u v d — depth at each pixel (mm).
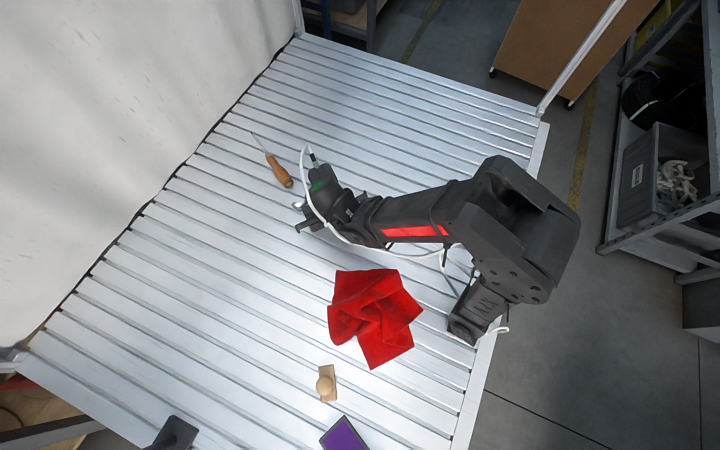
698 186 1579
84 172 549
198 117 736
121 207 643
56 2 425
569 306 1428
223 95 783
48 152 486
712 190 1052
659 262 1462
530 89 2027
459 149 780
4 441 698
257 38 810
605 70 2123
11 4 389
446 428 525
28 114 446
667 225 1200
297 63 900
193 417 530
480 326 454
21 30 404
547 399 1265
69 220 557
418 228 326
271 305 605
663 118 1684
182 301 616
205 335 590
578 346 1355
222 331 582
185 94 678
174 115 667
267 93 846
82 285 613
